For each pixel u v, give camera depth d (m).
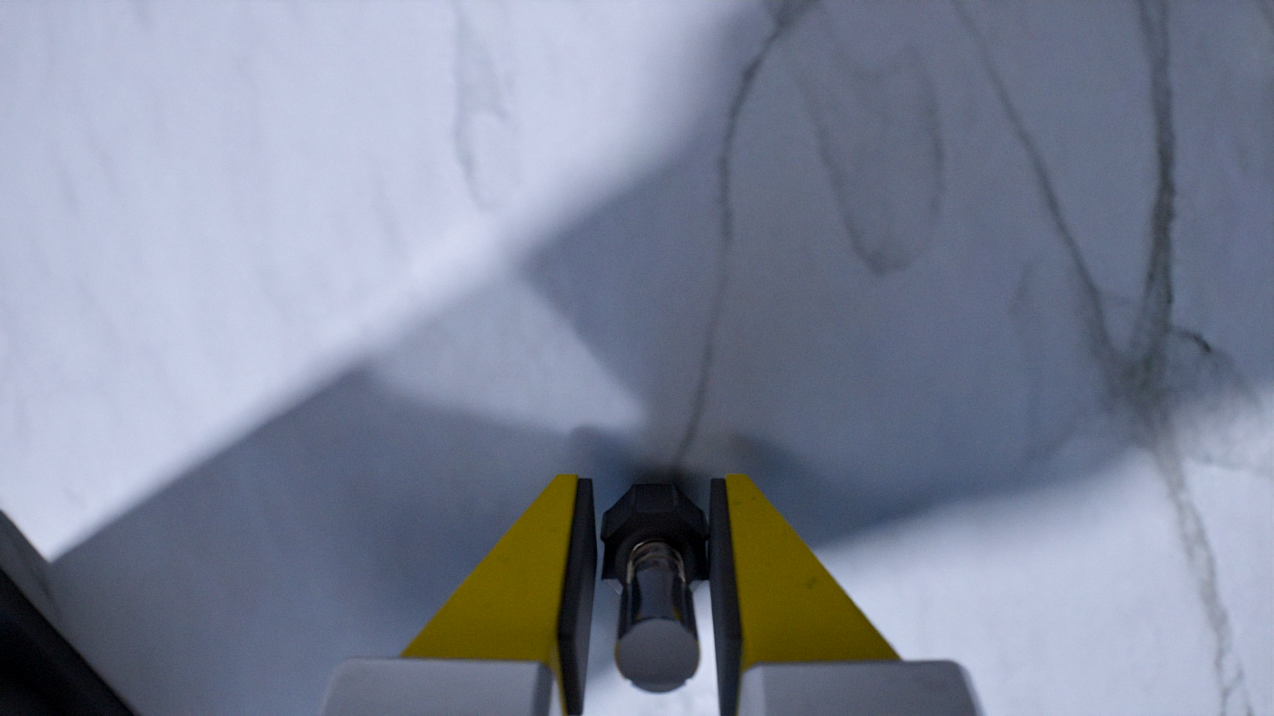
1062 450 0.122
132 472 0.123
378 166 0.118
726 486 0.101
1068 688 0.127
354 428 0.122
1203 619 0.126
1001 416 0.122
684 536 0.103
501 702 0.067
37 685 0.123
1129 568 0.125
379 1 0.115
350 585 0.126
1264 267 0.119
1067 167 0.117
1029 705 0.128
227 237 0.119
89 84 0.116
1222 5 0.114
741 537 0.091
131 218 0.118
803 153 0.117
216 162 0.117
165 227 0.119
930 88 0.116
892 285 0.119
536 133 0.117
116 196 0.118
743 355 0.121
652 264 0.119
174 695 0.128
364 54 0.115
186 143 0.117
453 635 0.078
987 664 0.127
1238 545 0.124
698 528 0.106
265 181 0.118
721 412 0.122
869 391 0.121
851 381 0.121
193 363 0.121
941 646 0.126
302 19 0.115
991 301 0.120
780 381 0.121
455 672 0.070
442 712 0.067
